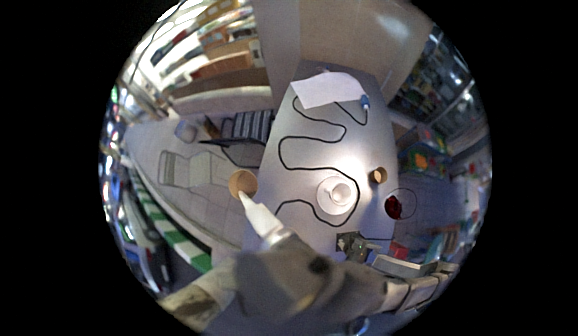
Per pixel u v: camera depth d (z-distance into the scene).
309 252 0.123
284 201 0.427
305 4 0.295
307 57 0.776
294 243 0.135
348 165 0.467
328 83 0.629
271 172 0.470
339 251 0.356
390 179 0.437
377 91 0.621
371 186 0.434
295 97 0.582
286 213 0.419
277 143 0.509
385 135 0.507
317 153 0.488
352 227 0.388
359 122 0.521
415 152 1.076
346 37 0.504
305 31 0.535
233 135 1.353
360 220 0.394
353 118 0.531
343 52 0.644
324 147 0.495
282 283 0.055
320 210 0.418
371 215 0.396
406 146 1.492
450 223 0.891
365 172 0.454
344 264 0.095
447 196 1.172
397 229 1.206
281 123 0.541
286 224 0.406
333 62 0.766
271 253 0.087
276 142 0.510
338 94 0.597
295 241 0.139
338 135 0.511
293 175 0.463
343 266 0.089
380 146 0.489
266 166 0.479
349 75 0.641
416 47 0.253
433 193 1.282
